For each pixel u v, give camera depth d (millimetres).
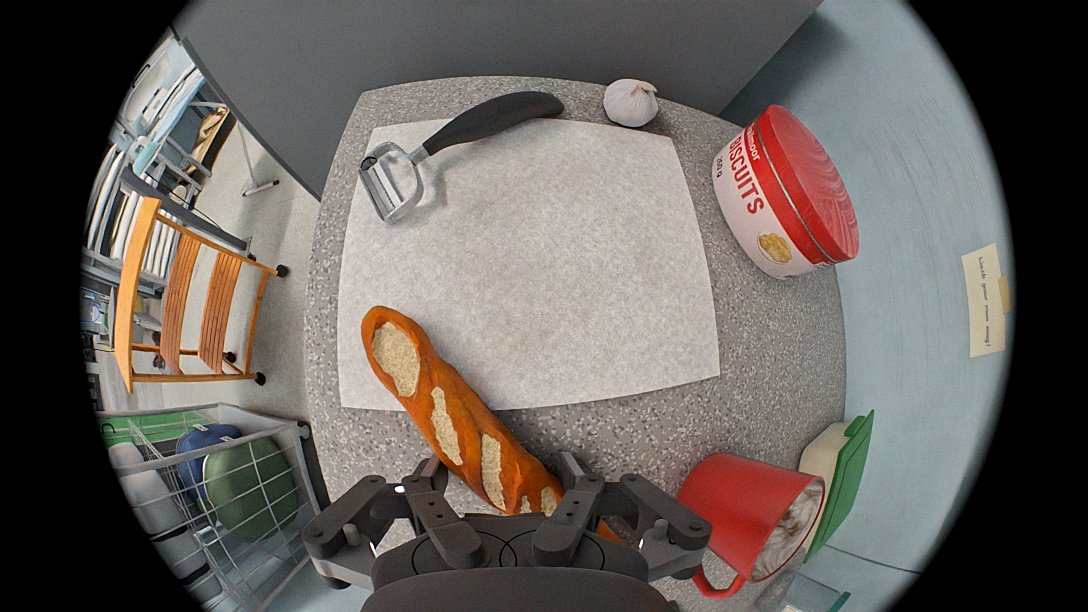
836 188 146
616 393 163
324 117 241
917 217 96
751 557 69
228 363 640
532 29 195
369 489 78
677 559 53
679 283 185
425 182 168
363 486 79
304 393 847
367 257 153
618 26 189
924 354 91
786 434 187
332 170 163
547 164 186
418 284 156
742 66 207
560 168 187
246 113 152
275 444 616
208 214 810
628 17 175
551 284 169
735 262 206
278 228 940
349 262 150
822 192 133
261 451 508
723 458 155
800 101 236
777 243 170
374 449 135
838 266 249
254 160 949
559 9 170
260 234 910
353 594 353
